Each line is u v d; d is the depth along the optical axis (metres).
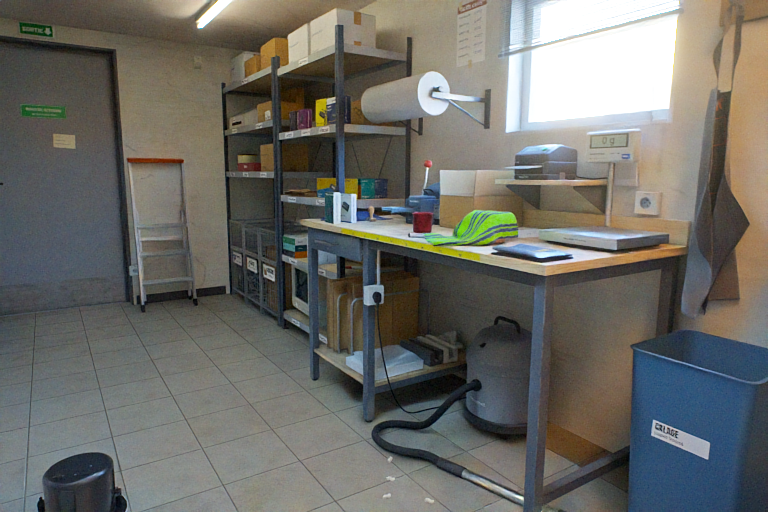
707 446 1.419
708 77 1.694
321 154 4.092
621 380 2.046
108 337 3.534
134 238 4.340
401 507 1.752
